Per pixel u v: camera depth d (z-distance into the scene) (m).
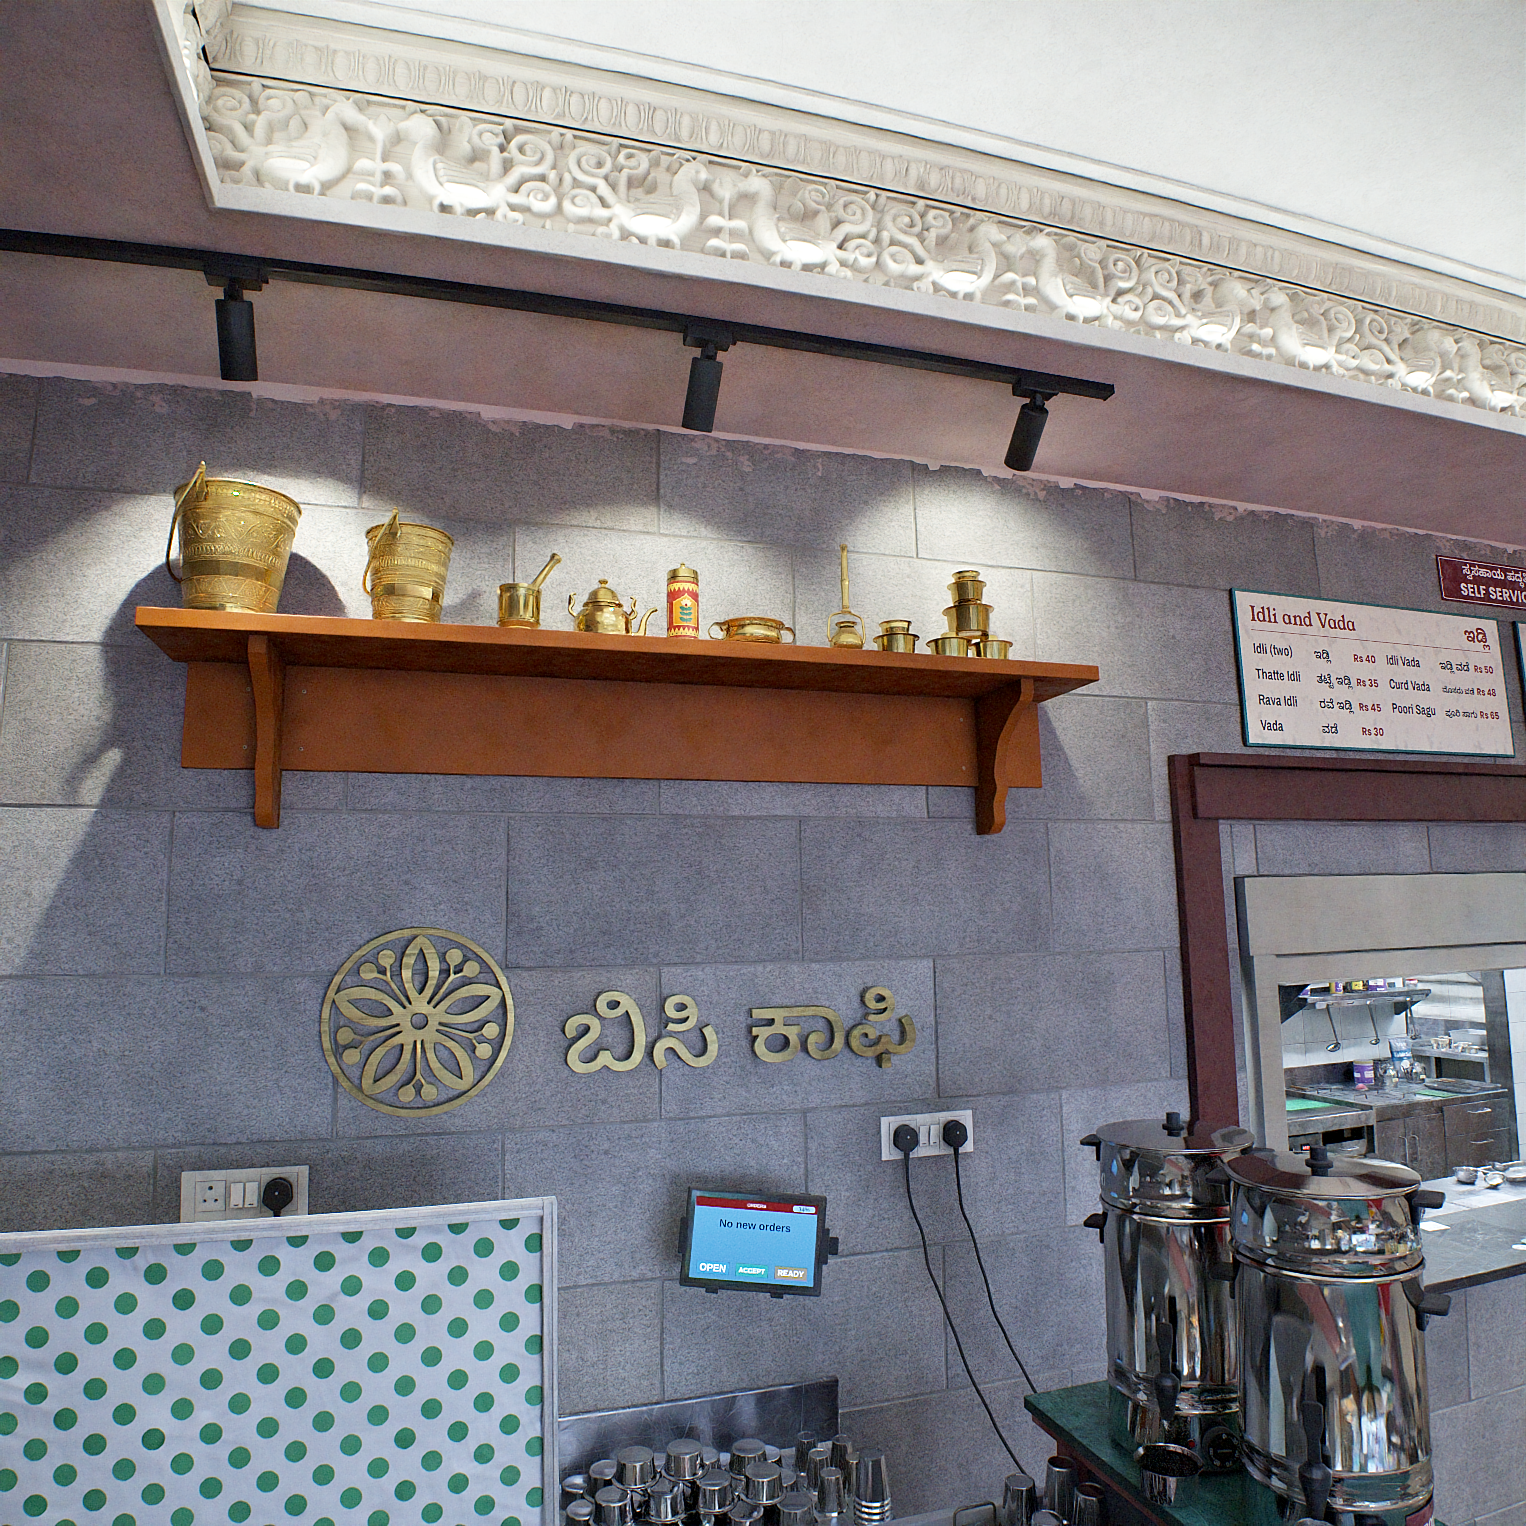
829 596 2.271
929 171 1.895
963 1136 2.135
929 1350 2.080
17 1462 1.183
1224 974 2.393
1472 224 2.096
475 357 1.921
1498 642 2.866
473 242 1.568
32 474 1.830
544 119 1.689
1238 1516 1.242
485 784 1.993
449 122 1.656
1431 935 2.606
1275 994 2.430
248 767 1.851
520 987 1.956
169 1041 1.764
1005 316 1.841
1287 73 1.711
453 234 1.557
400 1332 1.346
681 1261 1.831
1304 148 1.892
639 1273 1.938
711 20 1.612
